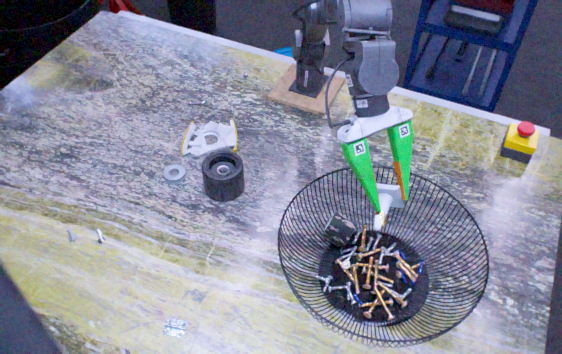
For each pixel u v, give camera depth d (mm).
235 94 1429
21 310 172
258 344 961
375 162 1266
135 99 1411
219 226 1136
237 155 1175
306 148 1295
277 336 972
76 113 1372
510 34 2346
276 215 1157
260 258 1083
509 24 2399
